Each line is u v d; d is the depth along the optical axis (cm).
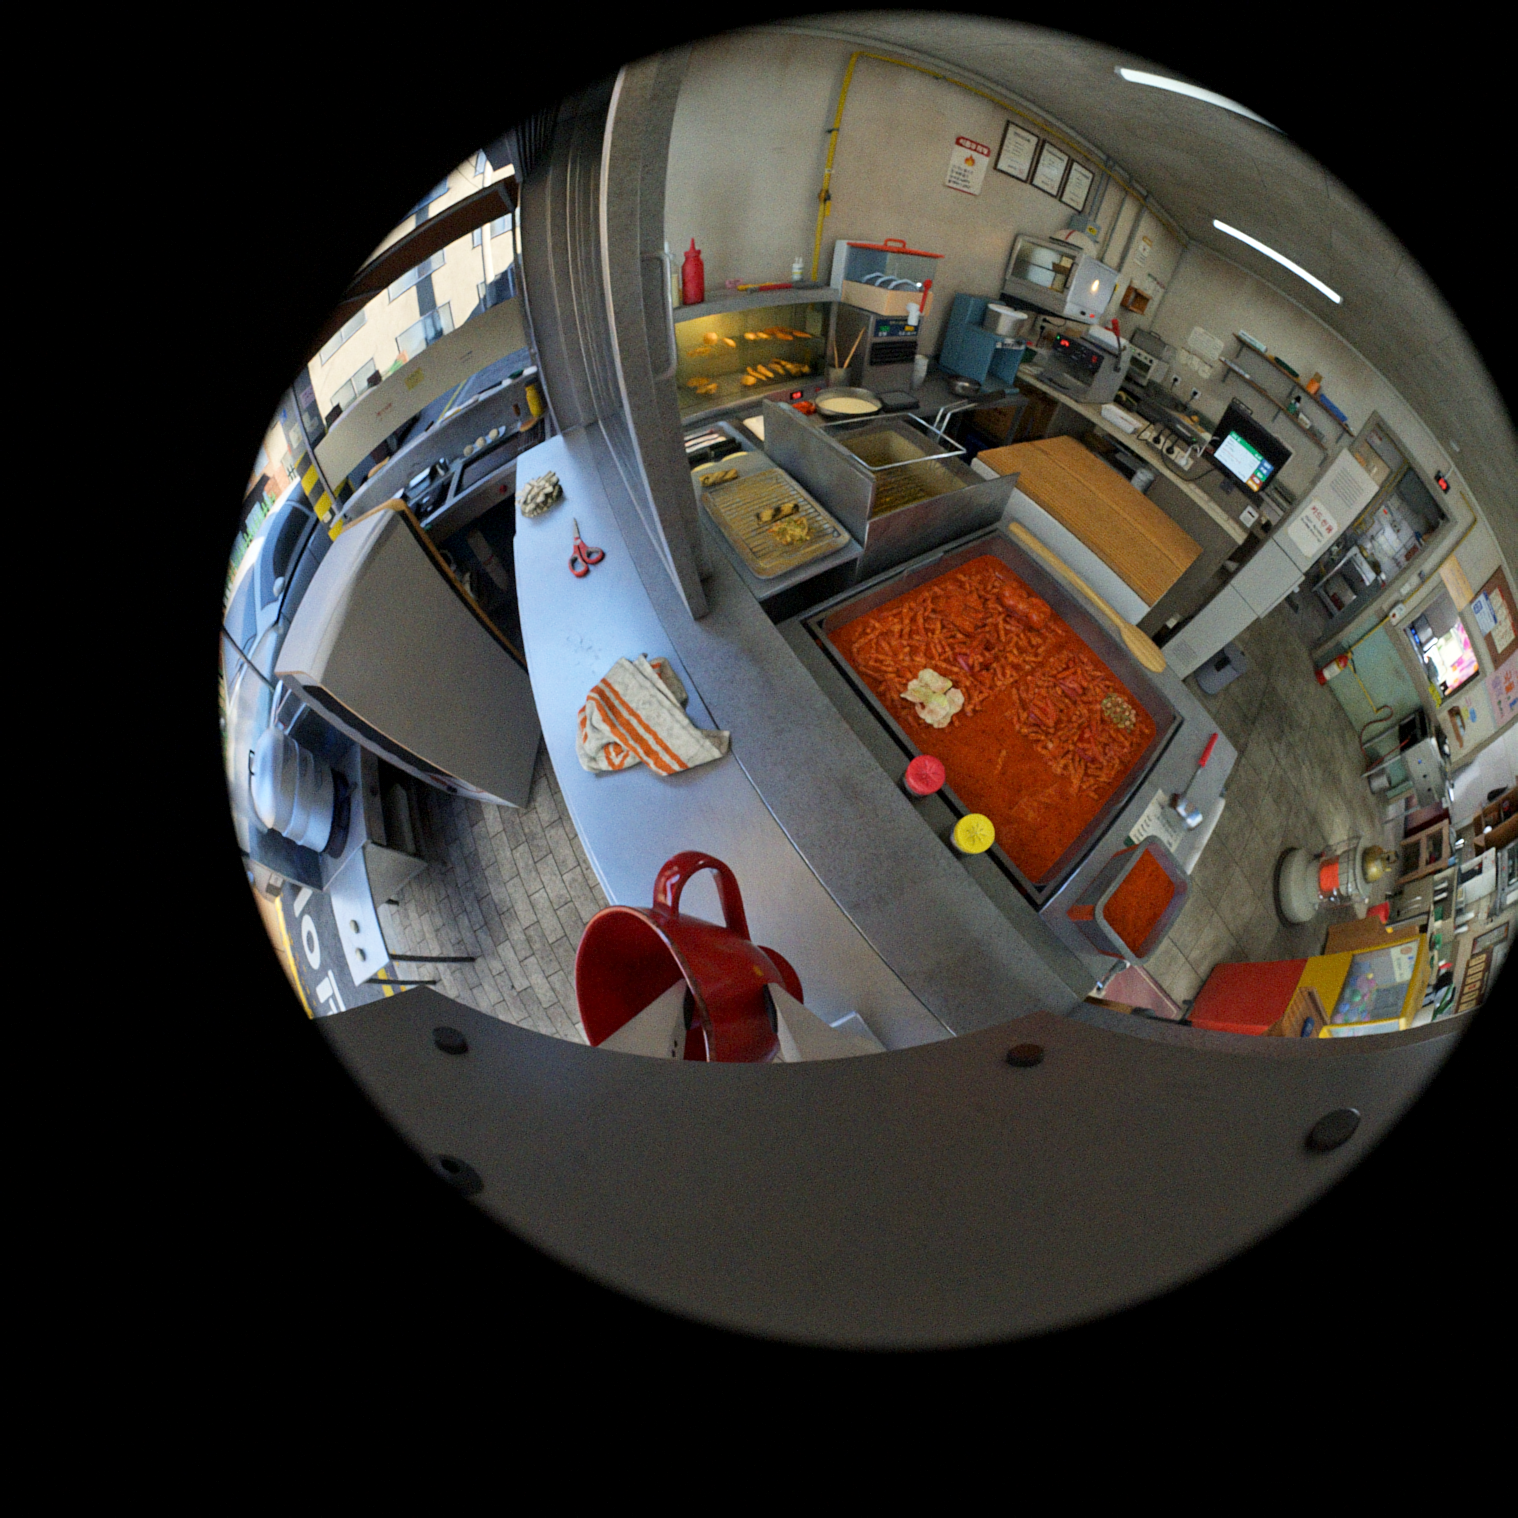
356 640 36.6
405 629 55.6
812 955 41.3
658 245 19.7
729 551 69.9
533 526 66.1
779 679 58.3
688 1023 9.5
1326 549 91.0
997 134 52.5
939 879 48.2
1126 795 61.4
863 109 34.8
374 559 39.6
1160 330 215.4
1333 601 299.1
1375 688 192.3
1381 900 136.7
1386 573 237.4
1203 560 142.5
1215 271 136.1
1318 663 244.2
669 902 13.5
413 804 84.4
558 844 111.7
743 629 61.4
